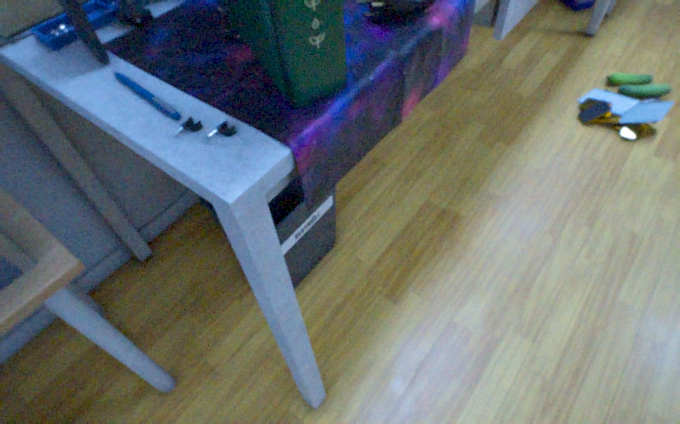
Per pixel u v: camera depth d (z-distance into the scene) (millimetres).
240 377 1055
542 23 1989
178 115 447
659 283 1144
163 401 1030
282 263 529
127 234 1180
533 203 1336
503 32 817
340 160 492
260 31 421
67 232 1100
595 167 1414
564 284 1158
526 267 1198
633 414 952
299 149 418
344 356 1073
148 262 1283
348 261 1245
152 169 1223
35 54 554
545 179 1394
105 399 1041
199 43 545
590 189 1358
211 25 572
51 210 1039
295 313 632
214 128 440
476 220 1309
